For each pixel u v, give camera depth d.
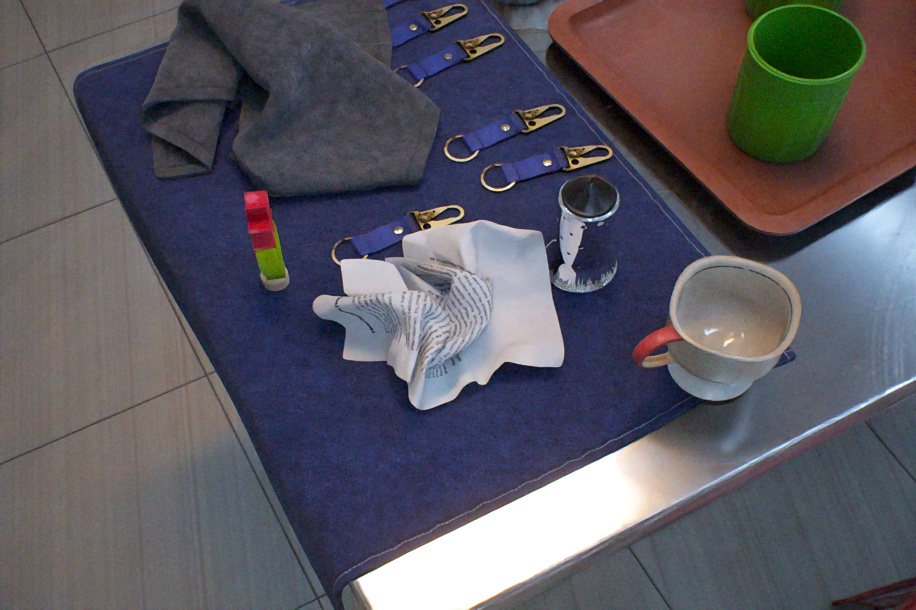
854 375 0.756
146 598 1.440
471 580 0.687
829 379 0.755
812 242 0.817
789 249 0.814
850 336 0.773
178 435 1.567
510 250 0.780
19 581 1.458
